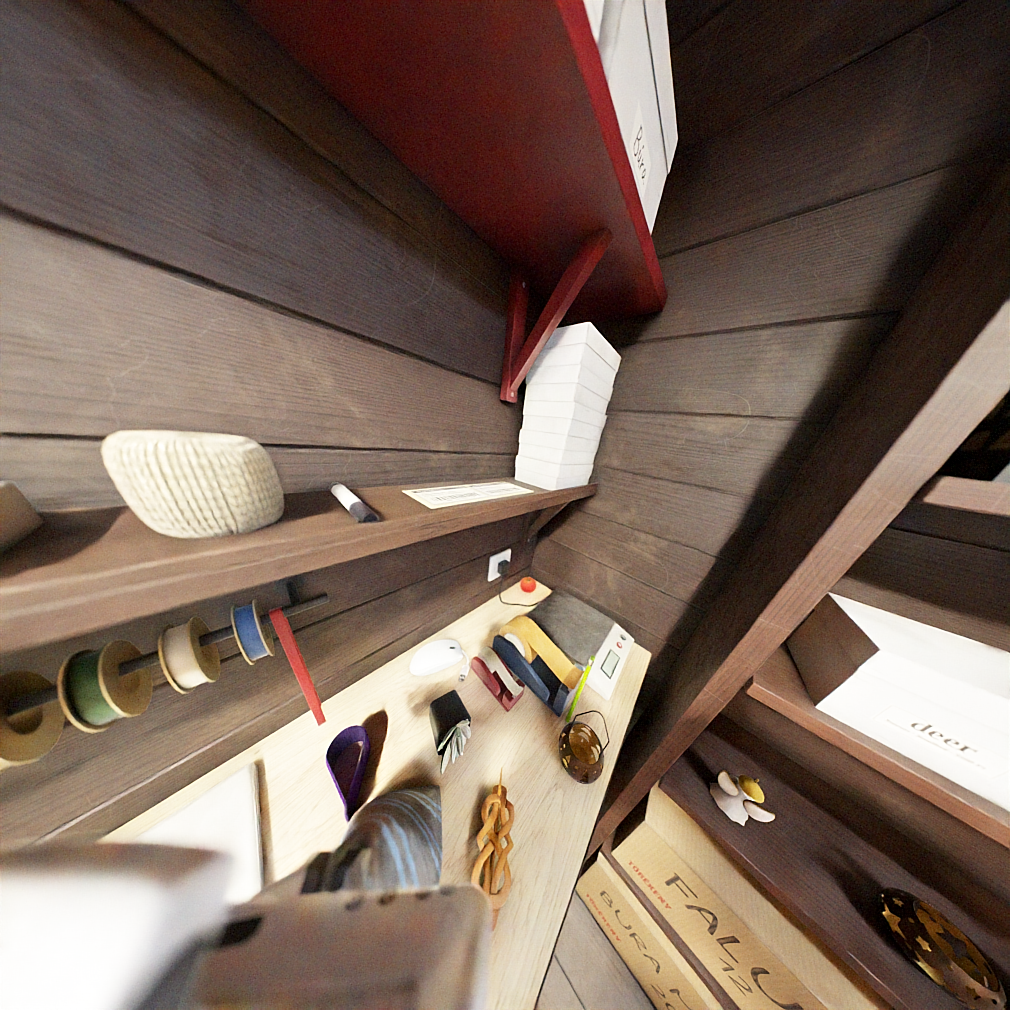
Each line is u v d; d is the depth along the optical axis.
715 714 0.332
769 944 0.360
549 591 0.787
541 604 0.658
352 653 0.417
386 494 0.315
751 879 0.415
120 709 0.178
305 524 0.207
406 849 0.187
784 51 0.302
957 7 0.236
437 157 0.235
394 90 0.191
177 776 0.292
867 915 0.308
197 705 0.281
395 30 0.161
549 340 0.408
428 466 0.396
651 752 0.424
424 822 0.240
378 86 0.190
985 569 0.291
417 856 0.197
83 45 0.135
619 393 0.524
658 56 0.232
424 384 0.343
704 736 0.481
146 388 0.186
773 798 0.405
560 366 0.406
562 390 0.415
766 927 0.373
